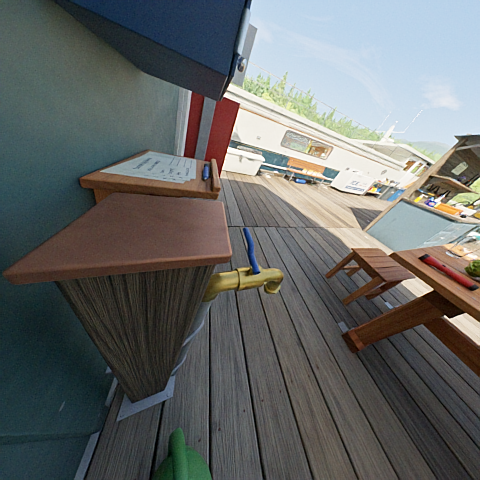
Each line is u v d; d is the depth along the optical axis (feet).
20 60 0.329
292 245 5.033
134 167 0.751
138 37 0.421
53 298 0.548
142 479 1.274
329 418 1.866
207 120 2.973
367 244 6.770
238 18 0.436
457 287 1.714
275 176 15.266
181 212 0.461
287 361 2.251
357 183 17.394
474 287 1.704
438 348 3.136
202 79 0.637
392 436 1.877
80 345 0.784
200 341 2.178
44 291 0.505
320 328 2.825
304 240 5.544
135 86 0.816
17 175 0.365
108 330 0.439
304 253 4.817
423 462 1.764
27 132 0.368
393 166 22.570
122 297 0.360
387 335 2.332
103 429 1.418
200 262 0.340
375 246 6.815
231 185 8.851
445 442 1.965
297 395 1.965
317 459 1.589
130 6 0.370
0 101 0.311
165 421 1.541
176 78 0.763
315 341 2.602
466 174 7.534
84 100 0.512
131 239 0.320
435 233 5.806
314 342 2.583
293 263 4.243
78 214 0.588
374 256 3.514
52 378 0.625
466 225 6.411
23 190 0.385
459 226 6.079
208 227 0.432
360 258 3.336
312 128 14.505
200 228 0.418
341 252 5.513
